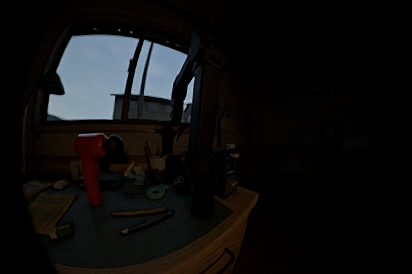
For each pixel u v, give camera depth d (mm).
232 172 276
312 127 591
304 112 675
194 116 187
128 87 473
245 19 681
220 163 268
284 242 372
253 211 941
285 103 904
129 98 485
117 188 241
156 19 495
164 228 140
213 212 197
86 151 113
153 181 363
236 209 197
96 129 324
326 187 285
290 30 509
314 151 438
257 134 1342
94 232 60
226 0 491
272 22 560
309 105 601
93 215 90
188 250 100
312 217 344
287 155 675
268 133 1173
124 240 84
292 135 846
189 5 578
